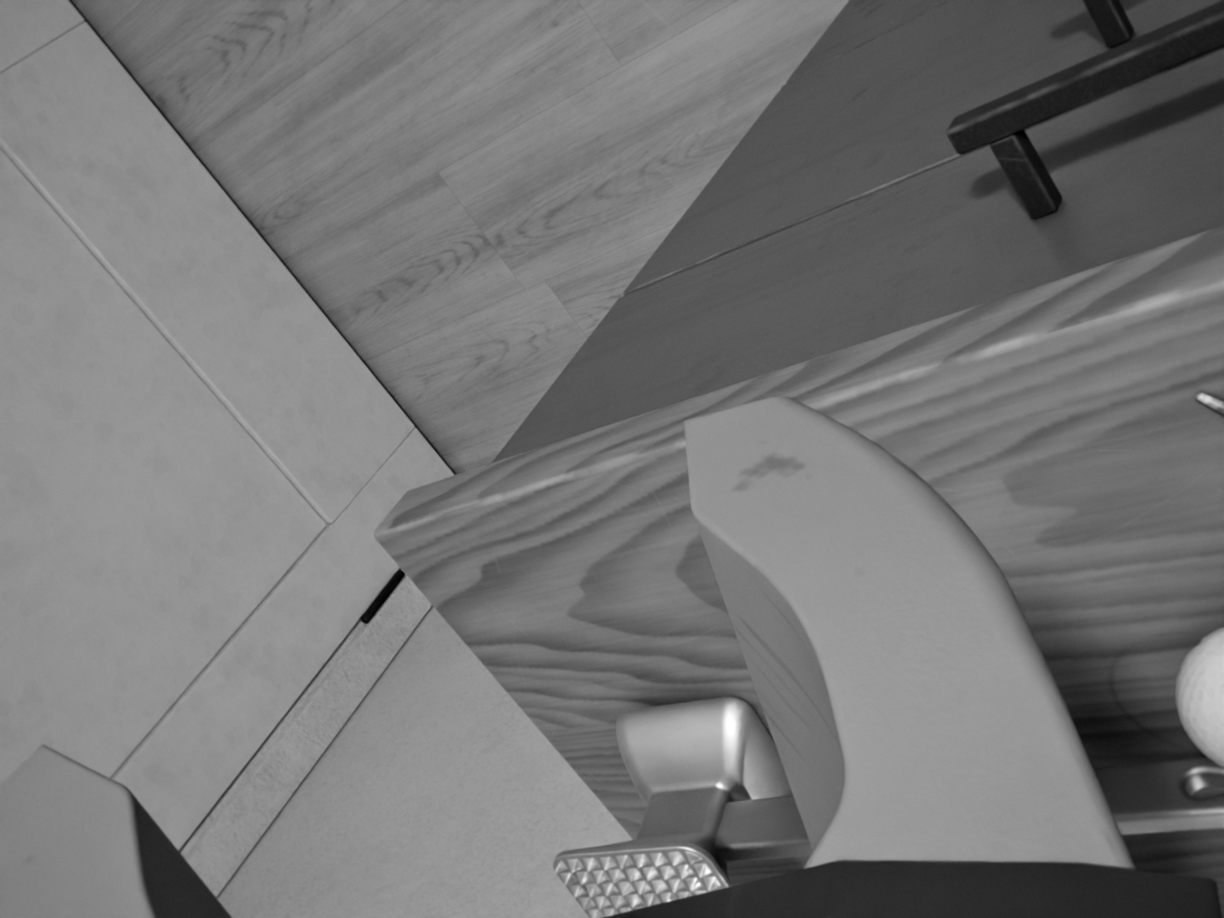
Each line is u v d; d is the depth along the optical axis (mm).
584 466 489
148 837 132
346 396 1891
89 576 1586
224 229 1814
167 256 1745
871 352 421
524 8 1447
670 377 563
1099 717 448
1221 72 477
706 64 1391
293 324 1857
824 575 125
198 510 1704
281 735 1692
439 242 1725
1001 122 453
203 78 1729
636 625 531
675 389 548
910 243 523
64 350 1629
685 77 1412
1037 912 90
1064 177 486
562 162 1555
